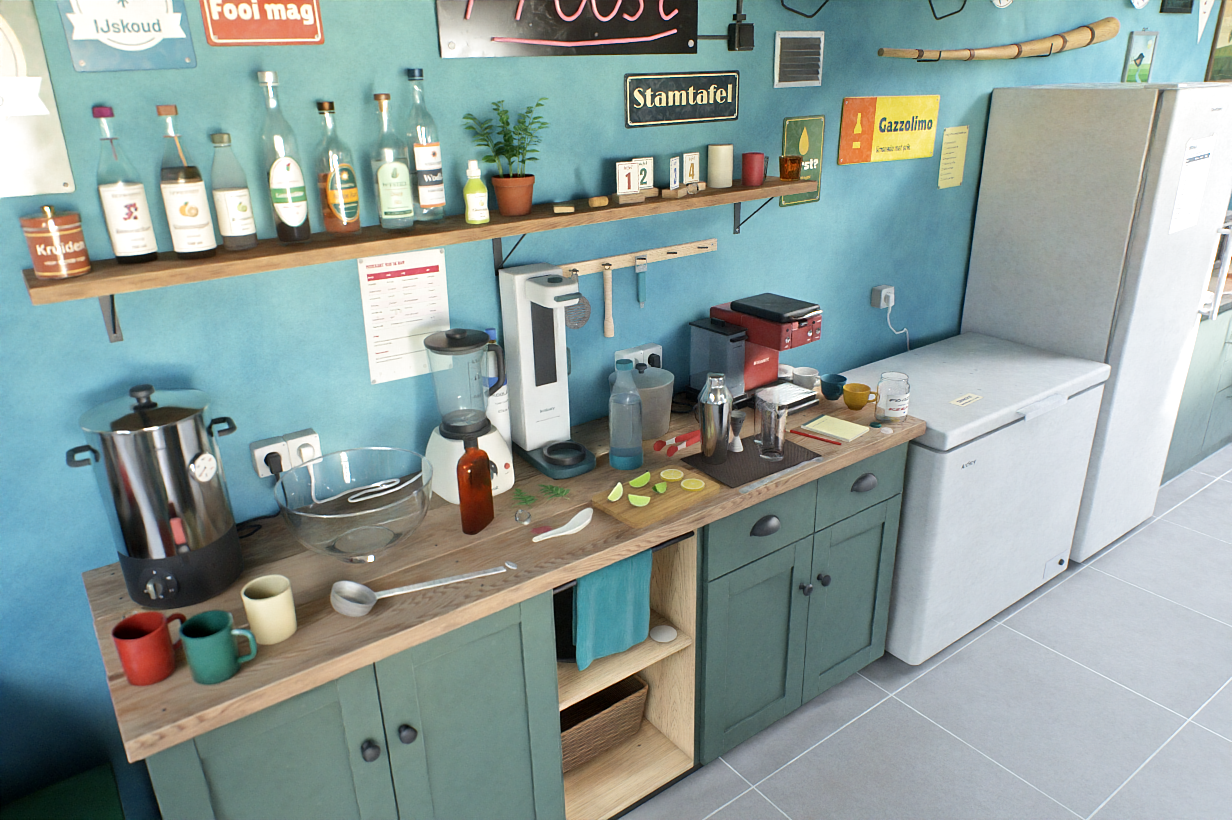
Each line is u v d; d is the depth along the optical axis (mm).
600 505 1929
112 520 1546
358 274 1906
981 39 2974
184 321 1723
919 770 2362
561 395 2170
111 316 1639
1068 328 3046
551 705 1861
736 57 2359
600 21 2056
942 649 2844
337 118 1783
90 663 1809
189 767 1400
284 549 1806
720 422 2072
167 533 1544
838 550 2367
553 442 2201
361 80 1789
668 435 2313
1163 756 2387
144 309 1673
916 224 3063
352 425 2004
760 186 2326
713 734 2256
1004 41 3055
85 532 1728
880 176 2868
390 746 1632
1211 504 3709
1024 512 2839
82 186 1555
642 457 2134
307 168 1776
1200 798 2250
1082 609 3030
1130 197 2779
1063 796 2267
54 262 1437
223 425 1828
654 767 2255
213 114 1645
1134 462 3252
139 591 1590
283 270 1808
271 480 1927
